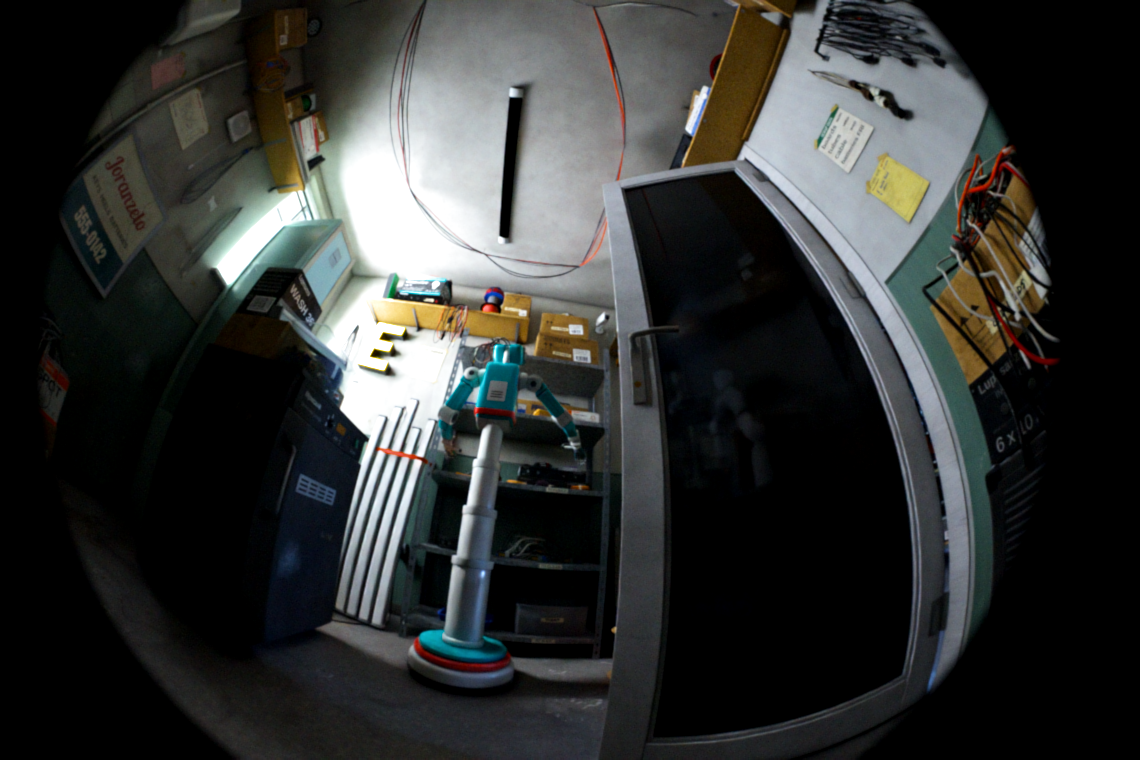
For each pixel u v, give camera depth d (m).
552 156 1.747
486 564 0.973
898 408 0.412
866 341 0.534
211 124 0.616
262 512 0.526
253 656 0.296
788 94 0.754
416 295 2.294
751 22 0.611
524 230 2.253
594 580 1.579
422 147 1.694
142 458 0.508
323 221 1.485
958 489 0.195
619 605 0.482
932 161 0.234
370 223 2.210
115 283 0.364
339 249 1.577
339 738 0.181
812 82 0.589
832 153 0.622
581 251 2.371
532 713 0.509
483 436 1.292
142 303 0.561
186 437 0.514
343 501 0.987
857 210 0.575
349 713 0.289
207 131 0.615
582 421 1.761
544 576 1.567
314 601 0.672
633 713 0.314
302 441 0.741
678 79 1.202
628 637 0.433
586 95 1.384
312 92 1.200
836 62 0.418
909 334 0.420
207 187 0.767
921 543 0.228
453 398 1.429
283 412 0.659
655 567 0.505
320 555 0.777
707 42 0.955
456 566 0.957
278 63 0.656
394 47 1.073
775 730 0.159
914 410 0.382
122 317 0.440
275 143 1.071
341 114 1.400
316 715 0.220
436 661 0.649
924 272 0.359
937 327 0.328
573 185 1.912
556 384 2.186
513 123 1.548
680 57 1.082
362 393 2.053
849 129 0.507
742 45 0.734
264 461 0.572
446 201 2.061
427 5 0.867
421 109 1.463
